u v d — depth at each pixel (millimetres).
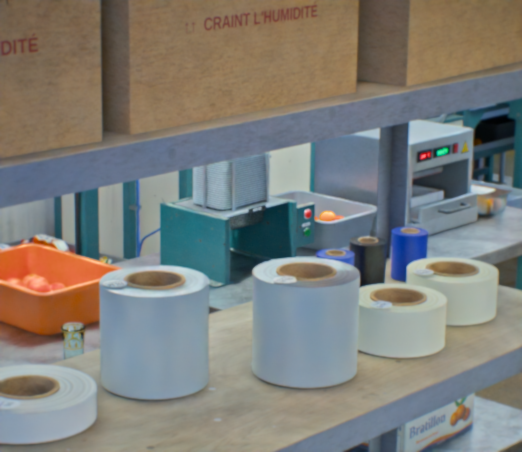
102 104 1660
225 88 1741
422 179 5004
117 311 2022
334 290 2061
